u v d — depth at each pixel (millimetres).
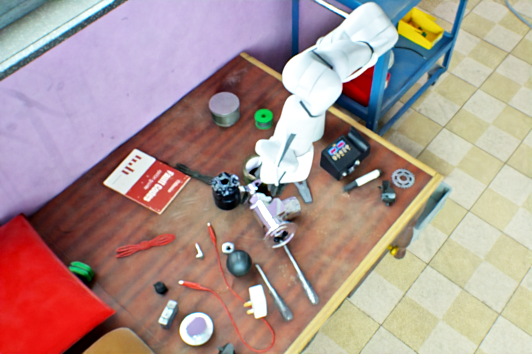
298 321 1559
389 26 1275
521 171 2501
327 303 1589
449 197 2416
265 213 1653
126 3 1594
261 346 1518
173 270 1635
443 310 2132
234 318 1559
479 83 2795
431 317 2115
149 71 1815
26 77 1463
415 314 2120
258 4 2085
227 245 1668
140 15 1659
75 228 1704
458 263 2242
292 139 1121
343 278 1634
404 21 2537
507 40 2974
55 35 1443
